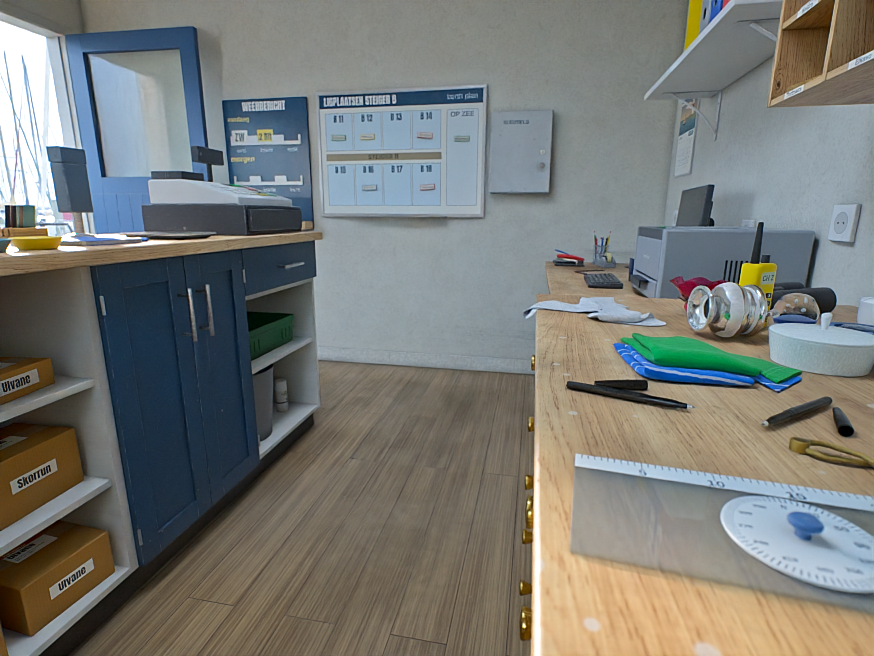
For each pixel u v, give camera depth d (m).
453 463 1.948
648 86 2.561
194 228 1.659
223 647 1.117
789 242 1.218
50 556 1.087
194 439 1.403
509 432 2.228
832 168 1.173
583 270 2.221
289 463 1.942
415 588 1.296
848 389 0.549
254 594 1.273
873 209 1.022
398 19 2.734
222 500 1.629
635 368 0.605
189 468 1.400
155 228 1.690
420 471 1.886
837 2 0.783
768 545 0.280
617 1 2.502
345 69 2.855
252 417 1.694
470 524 1.565
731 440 0.423
